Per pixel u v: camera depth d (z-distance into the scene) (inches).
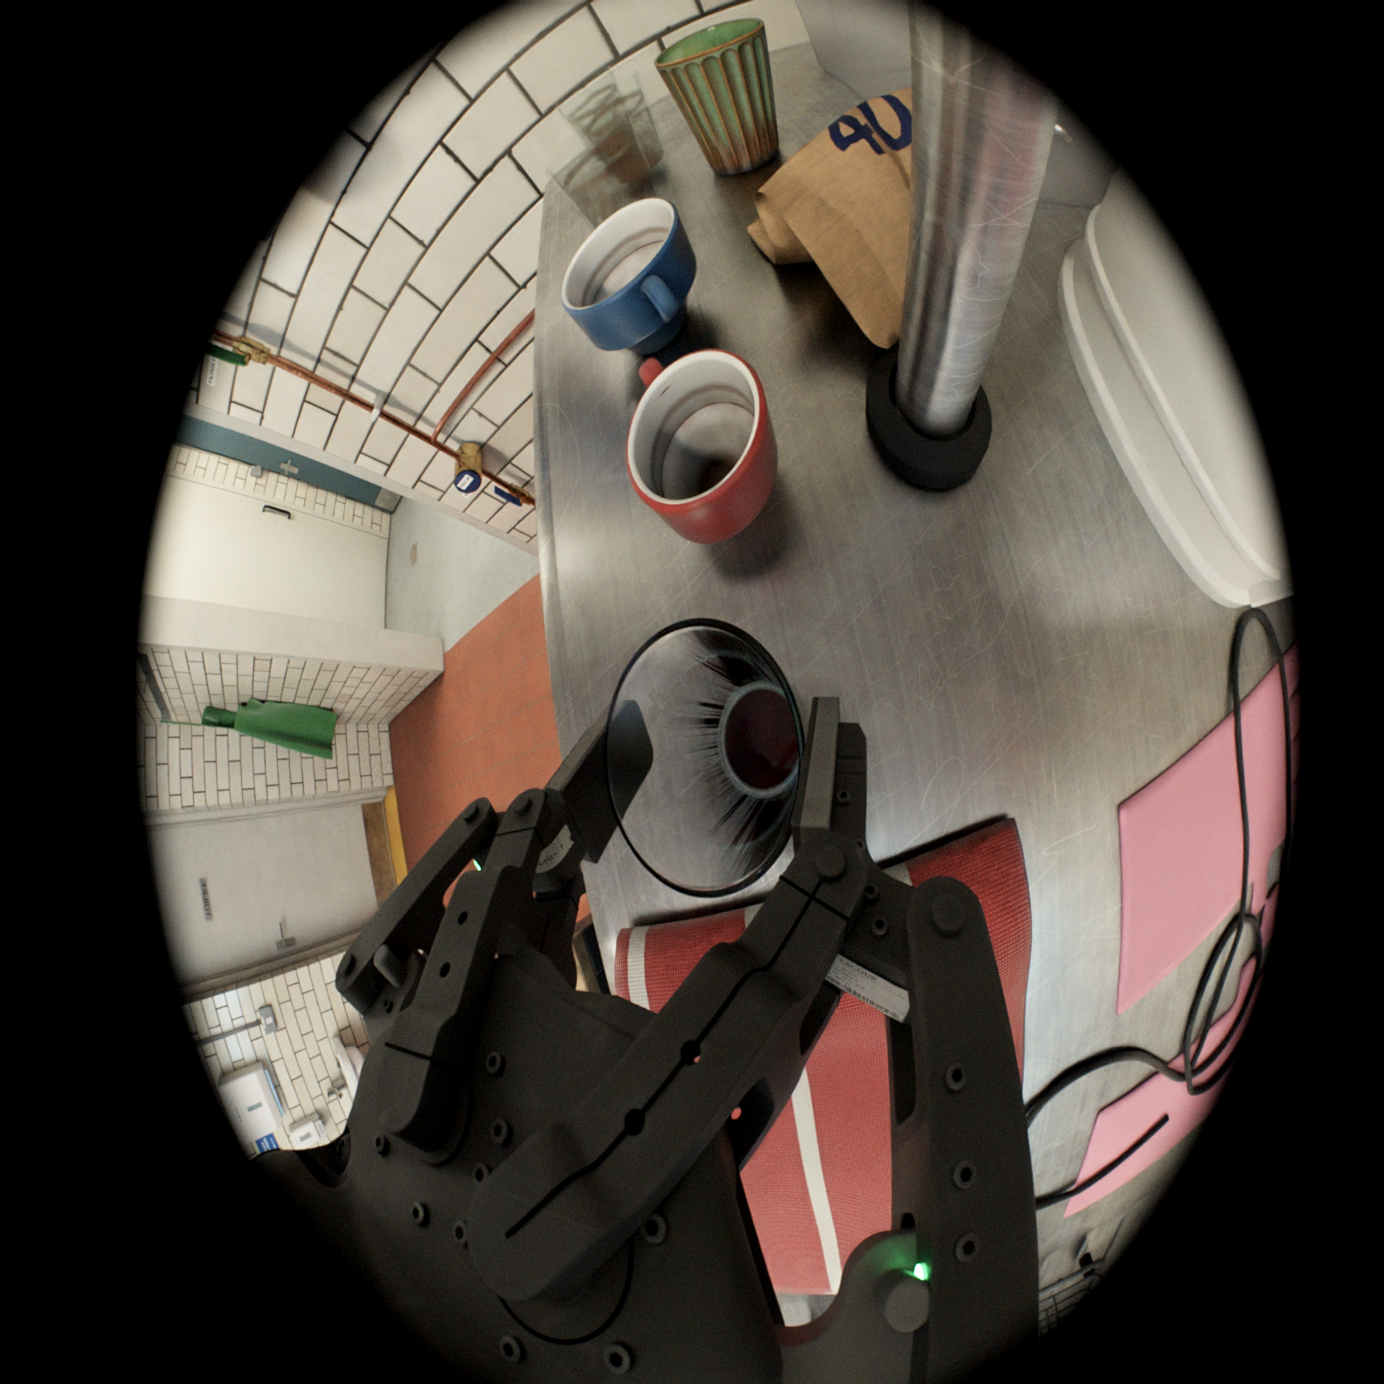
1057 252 3.94
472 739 61.54
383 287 10.80
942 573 5.71
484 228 11.85
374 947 2.12
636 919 7.78
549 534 8.73
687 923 6.95
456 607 64.38
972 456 4.98
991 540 5.36
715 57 3.41
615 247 6.41
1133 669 4.21
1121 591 4.29
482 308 16.39
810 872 2.10
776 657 6.76
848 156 3.65
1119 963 4.03
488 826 3.23
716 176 7.26
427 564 70.32
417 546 73.12
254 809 39.26
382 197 6.38
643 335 6.53
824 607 6.46
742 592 6.99
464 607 63.21
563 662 8.47
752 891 6.89
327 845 59.98
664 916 7.54
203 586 24.69
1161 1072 2.77
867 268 4.75
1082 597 4.68
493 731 59.07
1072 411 4.47
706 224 7.35
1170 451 2.72
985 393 4.83
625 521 7.93
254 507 37.28
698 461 6.66
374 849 73.98
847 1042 5.71
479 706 60.69
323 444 16.08
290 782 47.25
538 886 3.35
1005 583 5.29
